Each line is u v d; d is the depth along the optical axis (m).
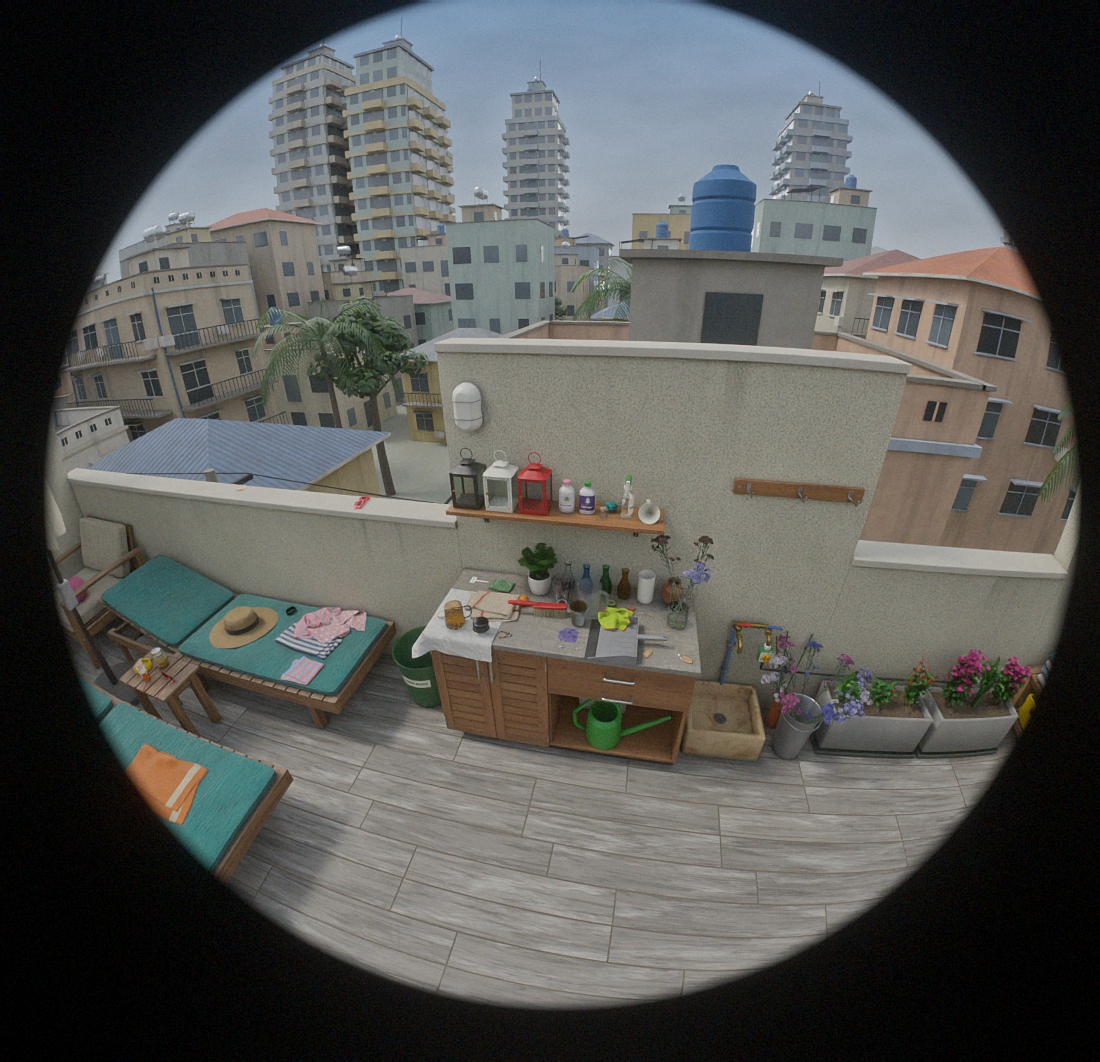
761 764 2.199
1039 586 1.863
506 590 2.259
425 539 2.426
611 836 1.904
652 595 2.172
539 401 1.963
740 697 2.464
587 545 2.246
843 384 1.693
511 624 2.055
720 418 1.848
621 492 2.082
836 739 2.167
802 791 2.047
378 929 1.507
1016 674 1.943
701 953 1.438
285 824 1.876
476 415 1.971
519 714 2.159
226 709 2.444
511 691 2.092
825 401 1.735
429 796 2.067
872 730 2.098
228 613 2.533
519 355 1.890
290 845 1.788
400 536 2.450
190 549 2.893
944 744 2.065
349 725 2.415
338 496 2.590
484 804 2.041
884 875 1.599
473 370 1.957
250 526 2.658
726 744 2.188
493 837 1.899
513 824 1.955
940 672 2.190
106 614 2.690
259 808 1.646
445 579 2.526
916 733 2.060
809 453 1.838
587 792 2.100
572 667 1.939
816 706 2.143
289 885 1.617
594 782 2.147
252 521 2.635
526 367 1.907
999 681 2.032
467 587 2.301
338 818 1.934
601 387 1.885
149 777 1.616
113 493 2.842
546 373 1.902
